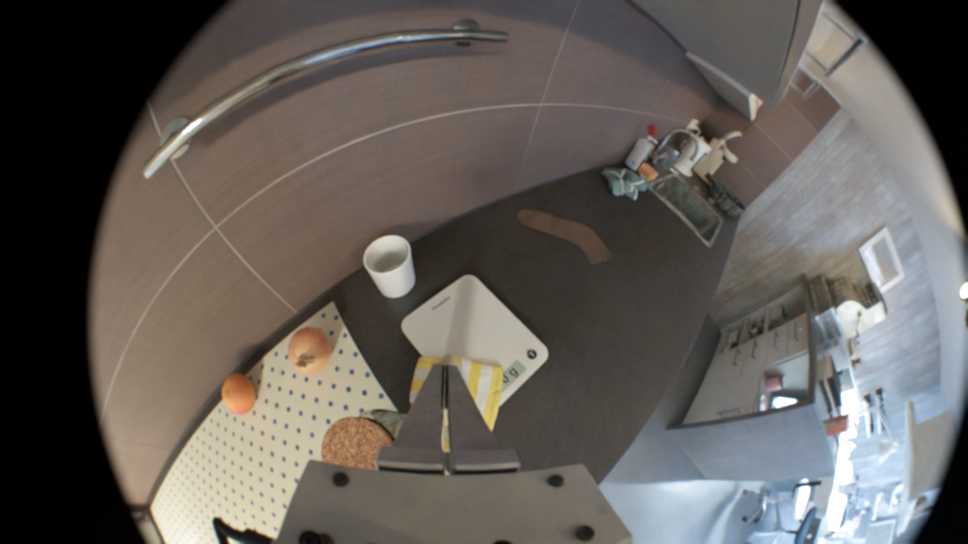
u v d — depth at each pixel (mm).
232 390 205
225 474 167
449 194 458
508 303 480
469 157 408
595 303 533
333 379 336
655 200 821
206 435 174
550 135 497
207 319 166
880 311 425
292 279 299
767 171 928
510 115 373
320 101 140
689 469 1292
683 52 381
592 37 263
